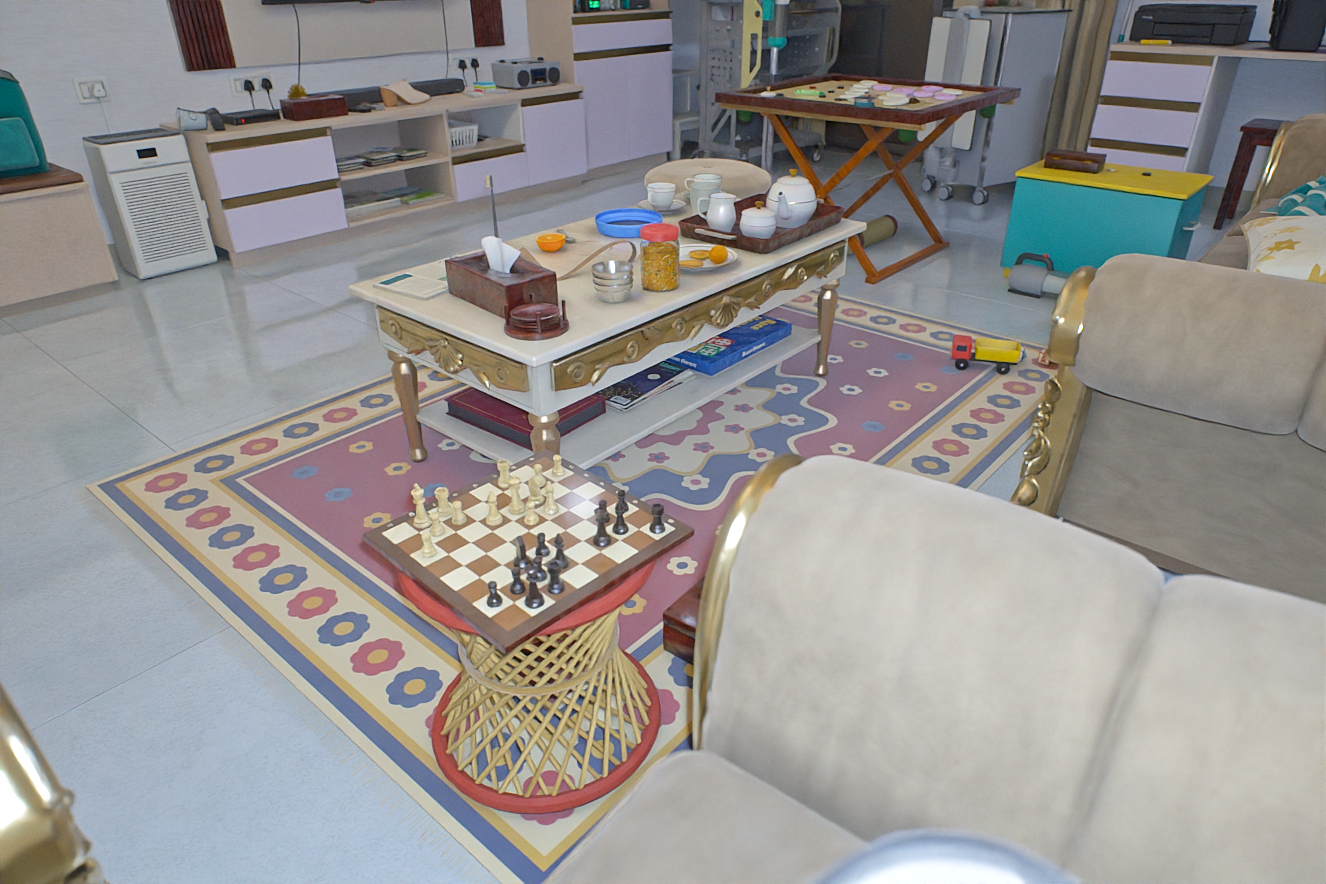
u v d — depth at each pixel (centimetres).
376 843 118.7
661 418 200.5
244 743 134.0
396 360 194.0
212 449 214.7
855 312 297.2
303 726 137.0
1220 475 136.4
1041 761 58.5
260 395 242.8
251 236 341.8
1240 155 373.0
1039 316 294.6
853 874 27.5
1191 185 292.0
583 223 231.5
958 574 63.1
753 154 480.8
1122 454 145.3
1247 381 113.8
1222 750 52.5
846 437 218.8
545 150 441.3
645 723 133.4
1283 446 128.5
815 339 243.3
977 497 69.9
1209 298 116.6
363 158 383.4
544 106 431.8
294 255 360.2
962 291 317.3
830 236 219.5
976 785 61.8
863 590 65.4
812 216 234.2
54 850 54.3
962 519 66.5
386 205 390.3
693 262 195.8
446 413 202.5
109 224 330.2
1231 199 383.3
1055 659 58.1
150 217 325.0
